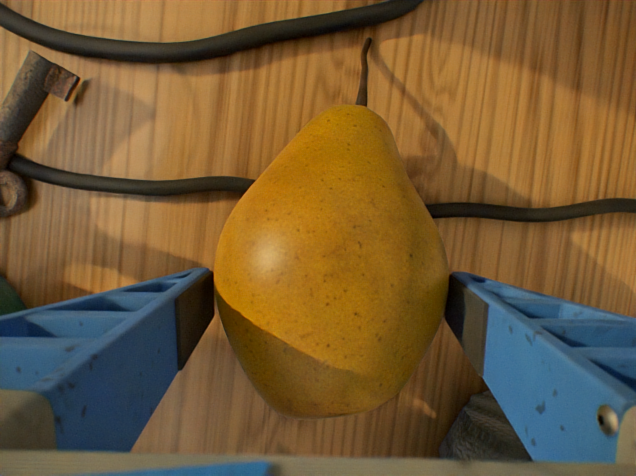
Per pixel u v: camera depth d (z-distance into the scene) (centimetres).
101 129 14.9
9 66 14.5
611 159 16.9
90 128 14.9
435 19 15.8
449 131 16.2
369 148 11.8
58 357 6.8
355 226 9.9
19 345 6.8
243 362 11.0
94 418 6.4
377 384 10.3
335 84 15.6
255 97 15.4
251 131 15.4
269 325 9.9
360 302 9.6
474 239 16.6
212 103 15.2
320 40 15.4
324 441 16.6
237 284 10.3
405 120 16.0
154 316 8.6
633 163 17.0
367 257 9.7
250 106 15.4
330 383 10.0
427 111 16.0
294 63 15.4
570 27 16.3
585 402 6.0
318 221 9.9
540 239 16.8
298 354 9.9
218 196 15.5
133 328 7.6
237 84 15.3
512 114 16.3
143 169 15.2
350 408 10.4
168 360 9.3
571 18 16.3
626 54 16.6
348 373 10.0
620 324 8.1
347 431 16.6
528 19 16.1
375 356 10.0
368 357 10.0
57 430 5.5
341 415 12.4
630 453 5.1
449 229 16.4
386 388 10.5
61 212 15.0
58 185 14.6
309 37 15.4
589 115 16.6
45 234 15.0
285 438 16.4
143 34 14.8
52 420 5.4
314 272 9.6
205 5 15.0
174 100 15.1
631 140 16.9
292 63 15.4
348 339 9.7
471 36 16.0
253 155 15.5
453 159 16.2
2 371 6.9
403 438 16.9
